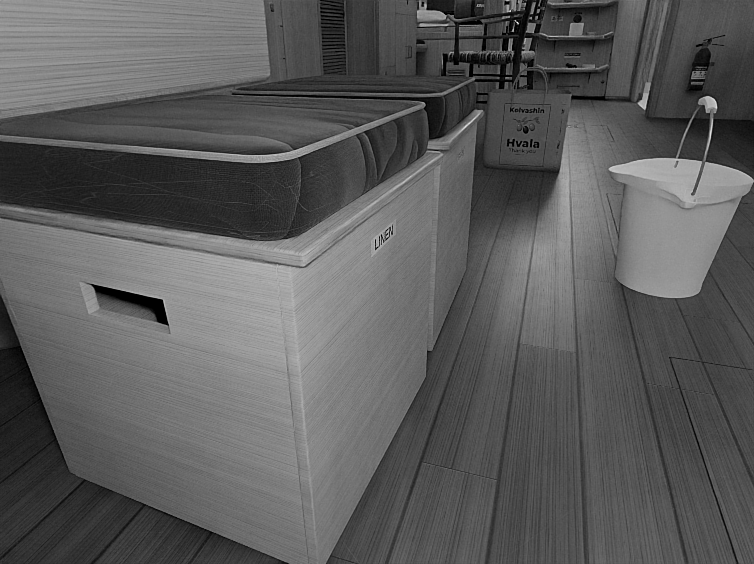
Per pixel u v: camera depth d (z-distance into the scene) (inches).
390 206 20.70
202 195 14.17
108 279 17.37
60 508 23.64
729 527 22.24
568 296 42.16
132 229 15.86
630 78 168.07
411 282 25.28
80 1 26.66
